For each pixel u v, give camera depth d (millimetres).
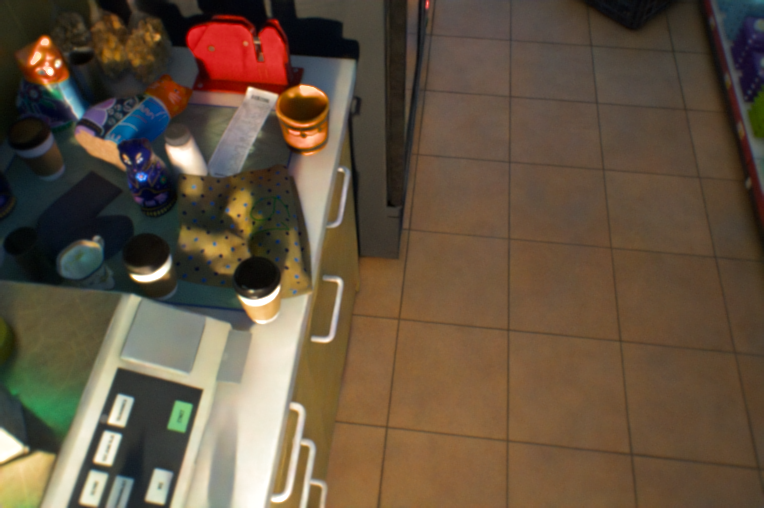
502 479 1725
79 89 1295
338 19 1374
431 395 1857
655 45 2698
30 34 1277
